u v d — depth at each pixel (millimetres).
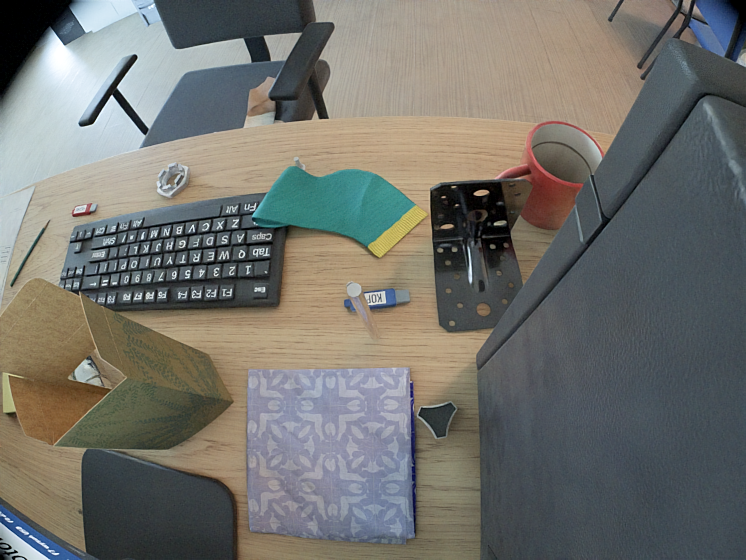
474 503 366
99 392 319
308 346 411
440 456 380
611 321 106
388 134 473
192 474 373
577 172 406
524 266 423
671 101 61
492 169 454
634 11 1610
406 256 430
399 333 411
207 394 346
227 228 430
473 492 369
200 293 411
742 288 50
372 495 369
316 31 656
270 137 482
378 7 1593
